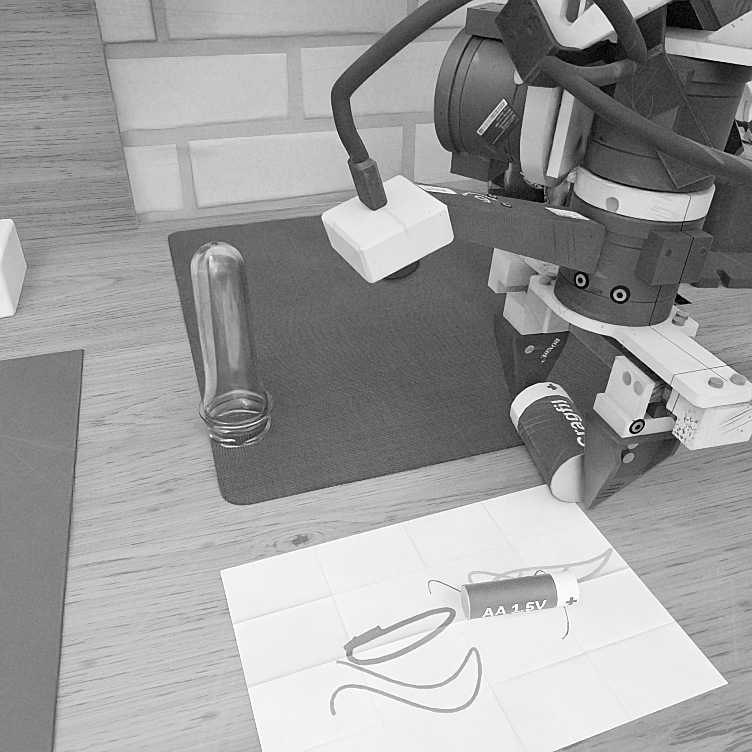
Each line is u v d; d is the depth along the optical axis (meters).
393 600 0.318
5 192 0.627
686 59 0.261
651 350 0.302
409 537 0.350
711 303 0.554
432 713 0.274
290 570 0.332
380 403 0.440
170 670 0.290
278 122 0.688
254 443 0.407
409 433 0.415
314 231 0.666
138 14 0.605
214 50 0.639
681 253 0.293
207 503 0.370
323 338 0.504
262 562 0.336
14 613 0.310
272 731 0.268
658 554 0.342
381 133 0.720
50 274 0.595
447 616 0.311
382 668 0.290
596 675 0.288
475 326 0.519
